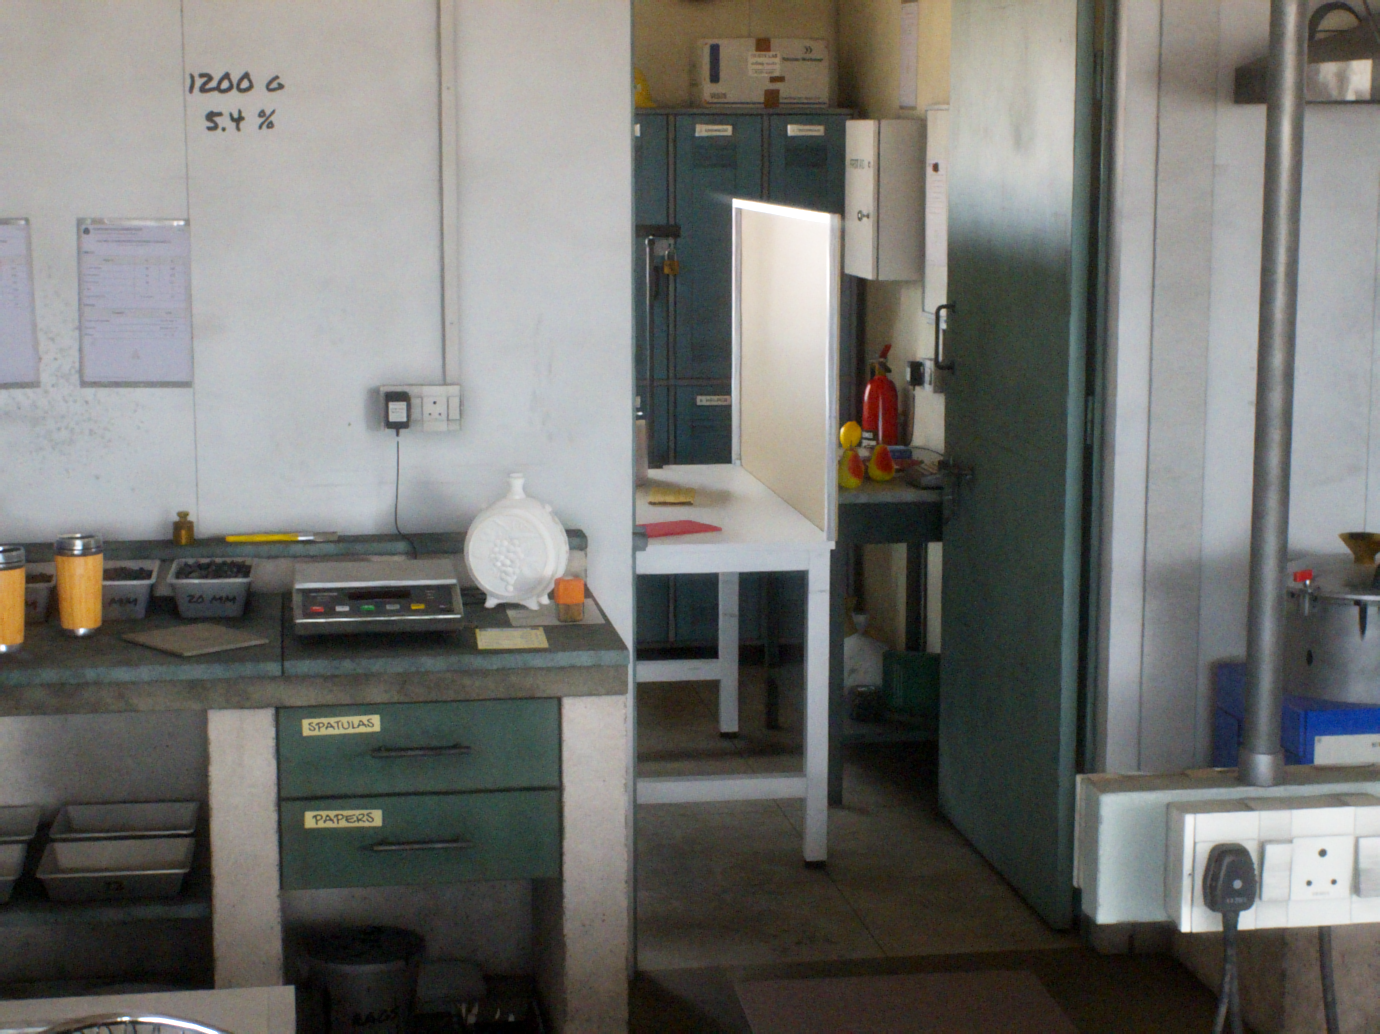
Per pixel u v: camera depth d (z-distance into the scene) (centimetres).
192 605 443.0
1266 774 180.5
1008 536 557.9
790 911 546.9
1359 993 461.4
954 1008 483.2
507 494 451.8
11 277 461.1
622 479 485.8
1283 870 176.5
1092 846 180.5
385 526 479.8
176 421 470.3
